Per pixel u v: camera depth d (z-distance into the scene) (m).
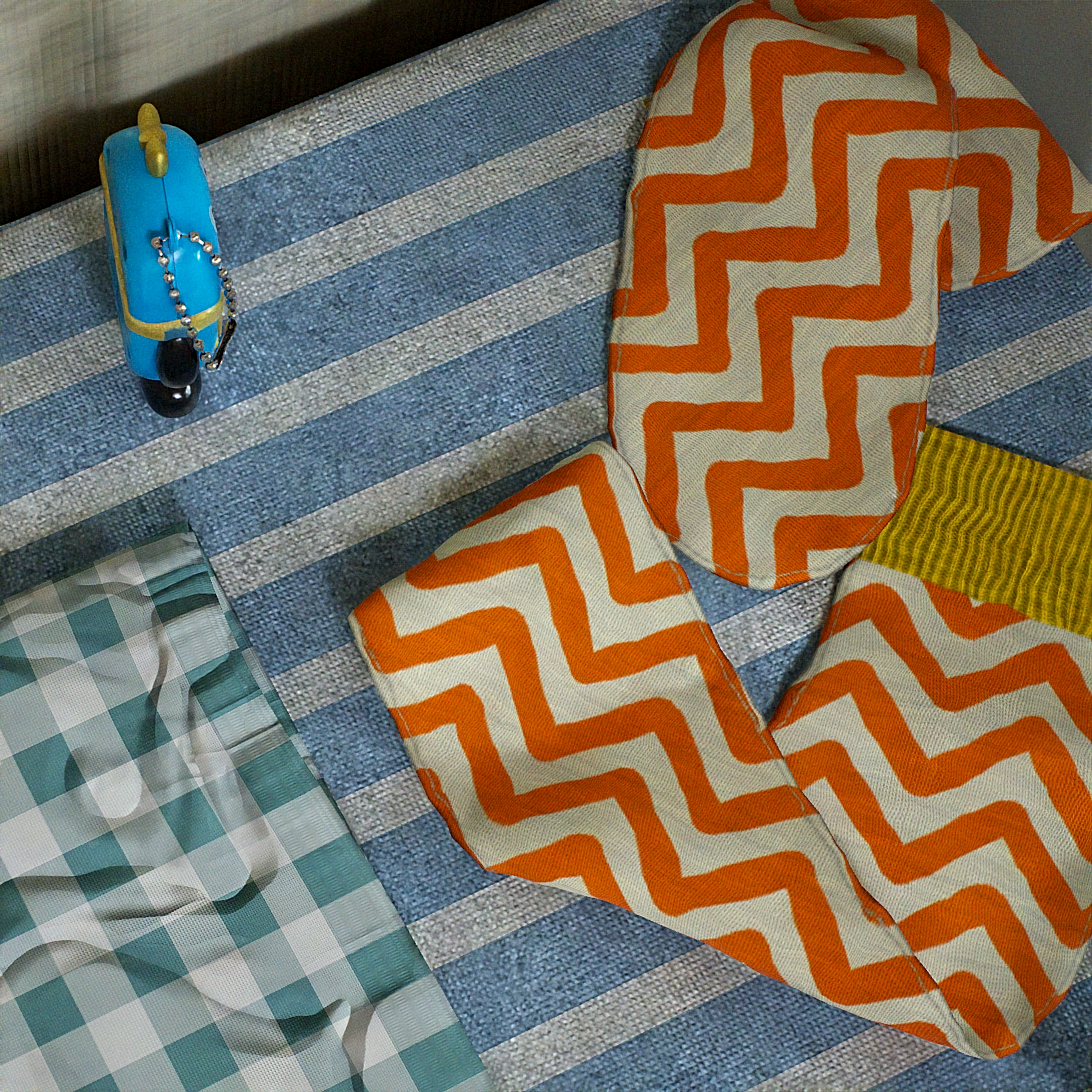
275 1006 0.537
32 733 0.549
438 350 0.597
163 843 0.544
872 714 0.568
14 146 0.631
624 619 0.571
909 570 0.581
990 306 0.605
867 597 0.578
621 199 0.611
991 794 0.564
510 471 0.588
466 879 0.557
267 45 0.644
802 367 0.595
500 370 0.596
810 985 0.543
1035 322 0.605
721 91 0.607
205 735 0.549
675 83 0.615
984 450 0.591
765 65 0.602
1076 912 0.557
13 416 0.587
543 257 0.605
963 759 0.565
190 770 0.548
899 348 0.596
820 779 0.564
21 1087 0.530
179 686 0.552
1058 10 0.649
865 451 0.589
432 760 0.562
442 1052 0.536
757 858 0.546
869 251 0.598
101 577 0.563
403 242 0.605
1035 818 0.563
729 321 0.598
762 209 0.604
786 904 0.542
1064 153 0.610
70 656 0.554
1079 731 0.567
